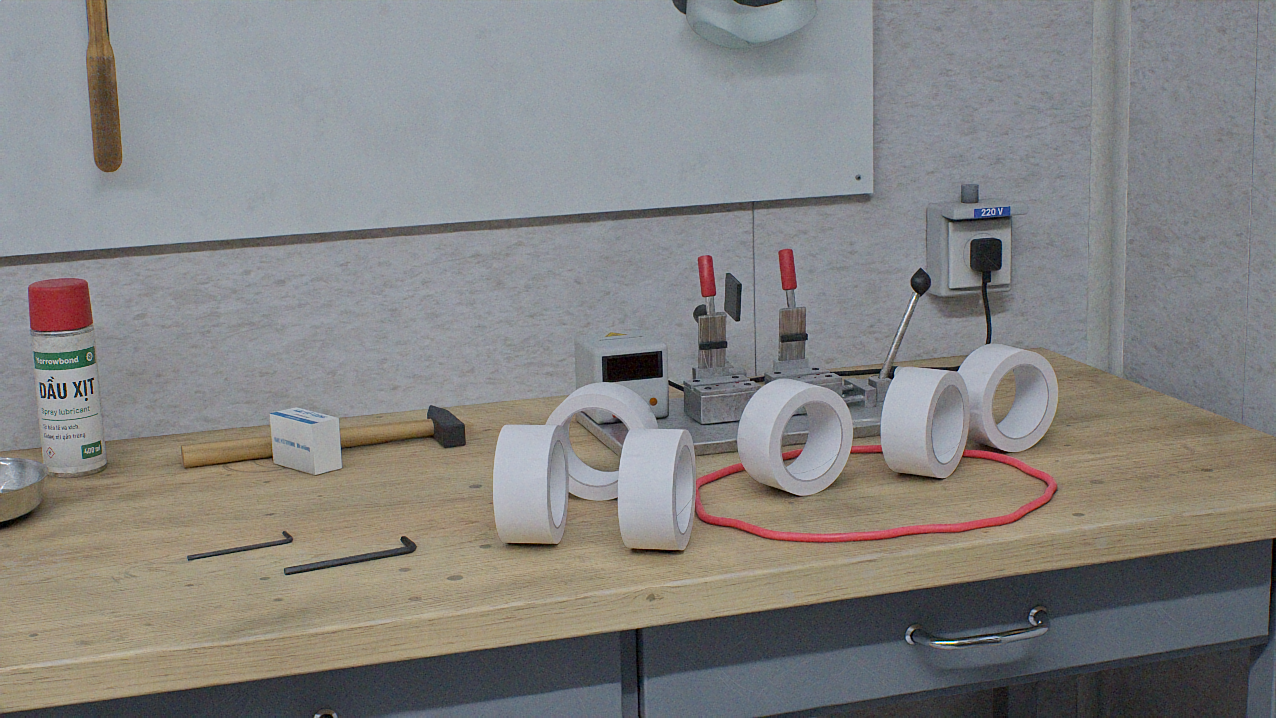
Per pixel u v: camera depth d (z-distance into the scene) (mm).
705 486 1869
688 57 2213
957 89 2348
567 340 2261
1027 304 2439
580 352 2094
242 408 2160
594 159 2204
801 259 2331
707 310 2084
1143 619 1811
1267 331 2151
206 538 1747
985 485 1843
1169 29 2282
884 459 1946
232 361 2145
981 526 1707
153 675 1472
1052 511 1753
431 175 2150
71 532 1777
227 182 2083
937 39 2326
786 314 2108
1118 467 1890
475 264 2208
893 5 2299
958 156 2367
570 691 1644
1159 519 1726
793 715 1732
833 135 2288
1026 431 1967
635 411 1807
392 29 2104
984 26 2342
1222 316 2234
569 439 1874
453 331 2216
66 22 1998
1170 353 2349
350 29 2090
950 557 1667
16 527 1797
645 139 2218
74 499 1886
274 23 2064
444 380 2225
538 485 1646
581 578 1607
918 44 2320
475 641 1548
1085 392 2203
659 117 2218
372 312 2183
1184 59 2258
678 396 2243
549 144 2184
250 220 2099
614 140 2207
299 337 2163
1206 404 2283
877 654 1729
